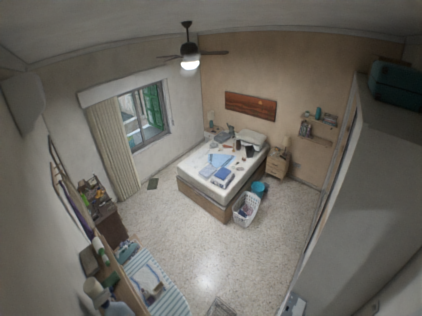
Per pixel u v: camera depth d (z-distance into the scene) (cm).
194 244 279.7
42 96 80.4
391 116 86.1
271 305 199.1
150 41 320.5
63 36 100.5
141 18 117.7
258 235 282.3
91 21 86.5
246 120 412.8
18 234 36.5
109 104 285.1
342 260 113.5
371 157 78.6
